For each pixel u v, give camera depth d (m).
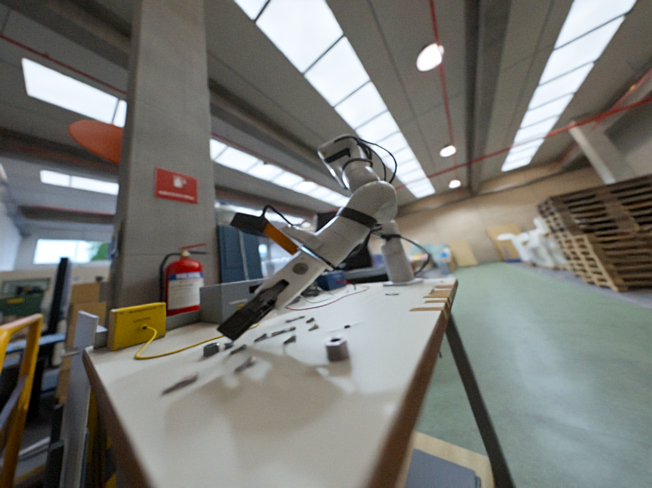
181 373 0.204
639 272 2.452
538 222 4.652
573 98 5.381
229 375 0.186
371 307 0.396
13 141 4.130
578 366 1.103
